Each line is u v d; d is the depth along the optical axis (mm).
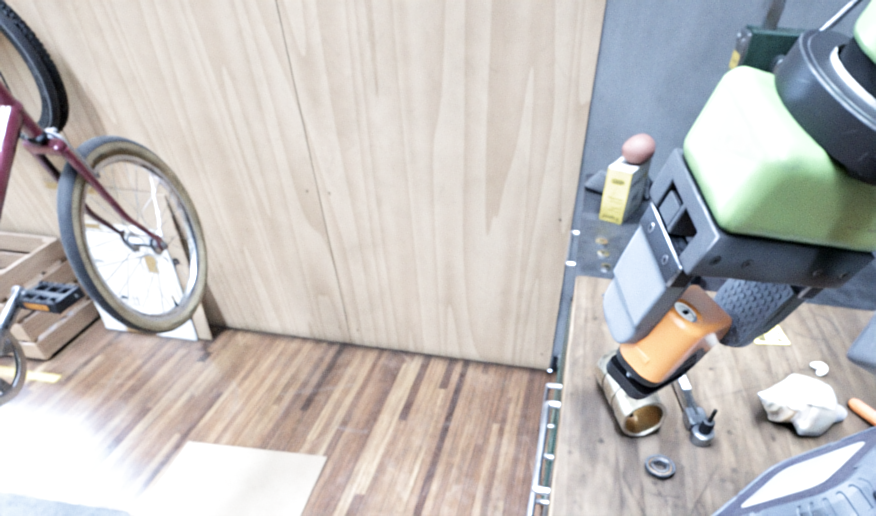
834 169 173
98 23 1435
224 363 2064
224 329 2218
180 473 1673
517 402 1991
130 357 2062
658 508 525
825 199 183
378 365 2103
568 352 699
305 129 1562
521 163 1539
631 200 1213
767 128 168
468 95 1427
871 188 183
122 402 1887
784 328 763
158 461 1708
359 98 1475
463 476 1727
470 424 1896
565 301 1880
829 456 419
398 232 1768
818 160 169
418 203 1680
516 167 1550
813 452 464
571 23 1275
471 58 1362
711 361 699
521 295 1880
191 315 1560
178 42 1439
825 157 170
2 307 1827
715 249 196
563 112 1422
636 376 269
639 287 238
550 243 1713
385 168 1612
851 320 787
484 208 1659
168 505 1587
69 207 1134
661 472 549
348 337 2162
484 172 1575
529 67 1357
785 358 712
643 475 554
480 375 2091
